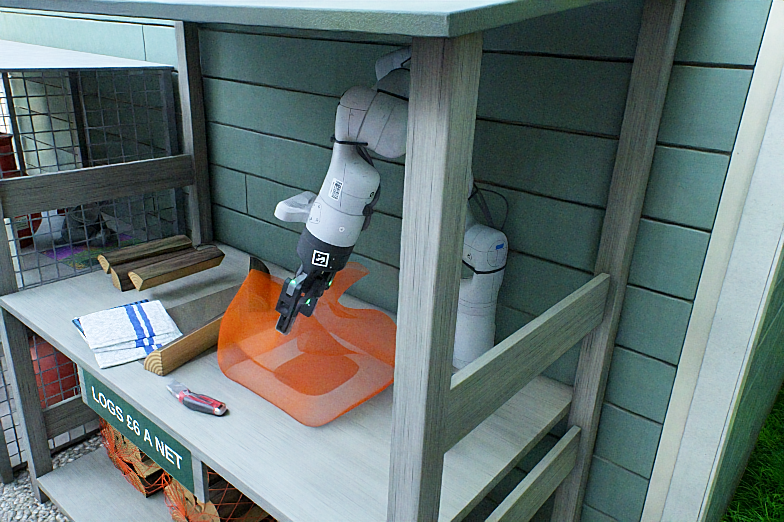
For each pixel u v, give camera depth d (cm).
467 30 48.6
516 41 121.5
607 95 113.0
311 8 55.1
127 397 123.4
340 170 77.3
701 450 118.0
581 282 125.7
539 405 125.6
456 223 62.9
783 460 218.1
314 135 165.6
